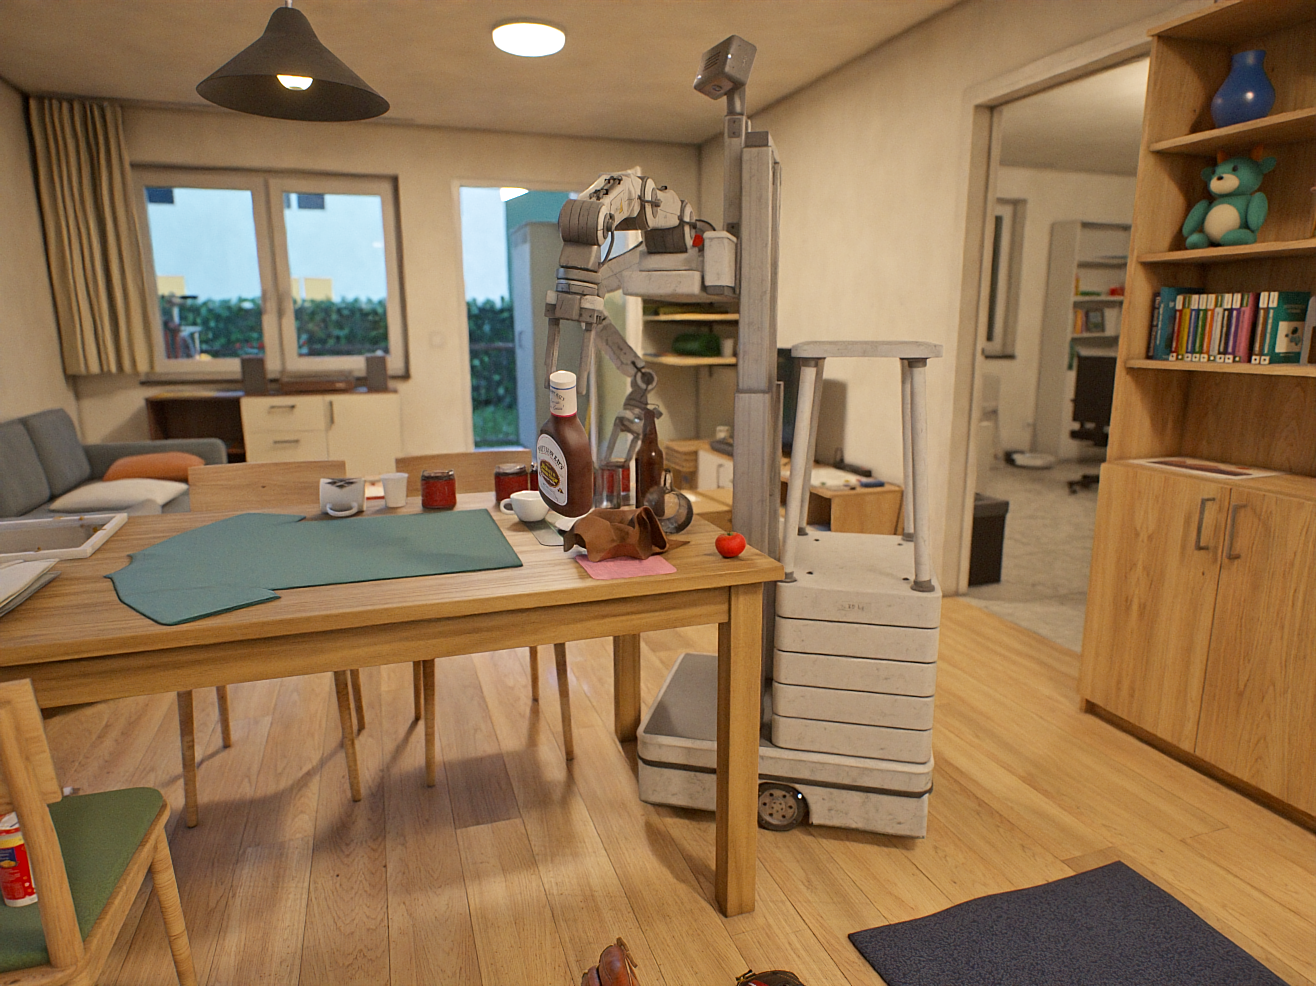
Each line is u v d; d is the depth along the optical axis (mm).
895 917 1706
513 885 1807
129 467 3950
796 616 1865
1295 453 2196
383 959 1599
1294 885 1795
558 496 1354
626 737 2424
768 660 2307
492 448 8371
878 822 1901
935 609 1794
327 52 1494
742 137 1911
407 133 5311
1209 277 2386
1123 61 2734
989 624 3364
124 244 4774
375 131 5250
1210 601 2145
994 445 7150
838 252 4309
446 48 3856
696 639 3220
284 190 5265
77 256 4709
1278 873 1835
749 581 1533
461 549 1655
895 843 1948
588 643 3183
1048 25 2918
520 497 1939
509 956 1604
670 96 4681
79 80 4326
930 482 3723
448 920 1702
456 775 2253
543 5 3344
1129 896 1748
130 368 4912
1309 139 2110
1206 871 1843
